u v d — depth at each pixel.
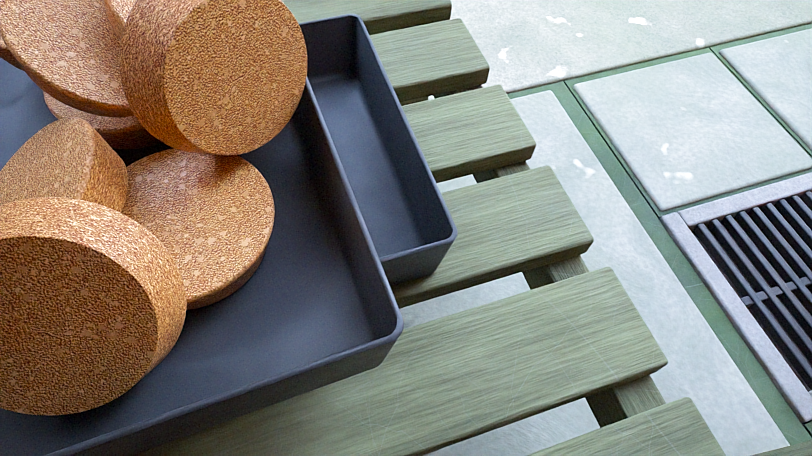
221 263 0.252
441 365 0.311
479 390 0.304
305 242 0.289
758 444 0.483
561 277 0.366
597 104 0.705
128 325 0.211
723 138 0.678
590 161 0.653
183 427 0.215
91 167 0.231
